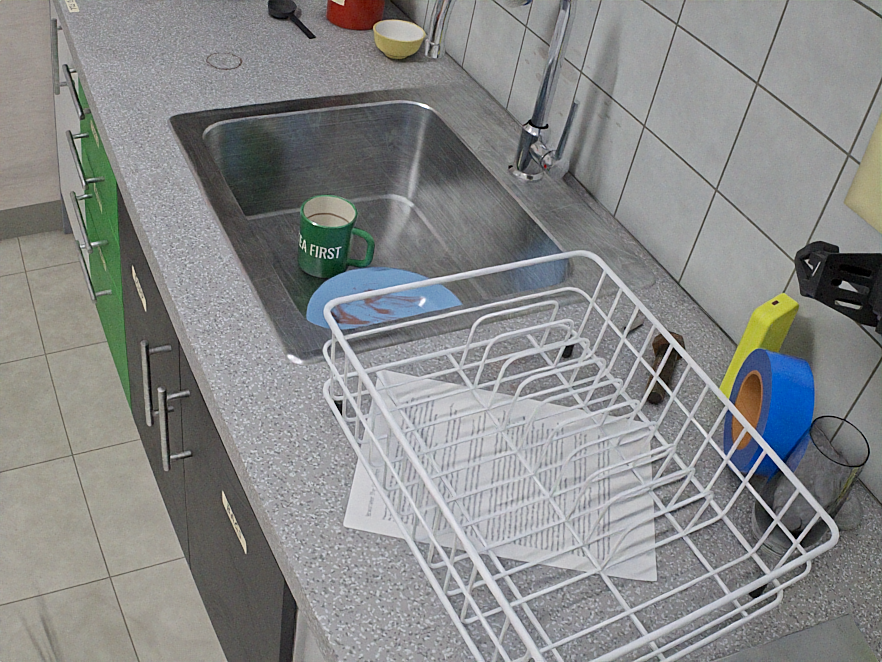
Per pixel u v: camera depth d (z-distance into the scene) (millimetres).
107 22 1507
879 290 762
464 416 934
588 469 937
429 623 773
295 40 1552
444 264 1431
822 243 795
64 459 1911
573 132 1339
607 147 1278
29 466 1877
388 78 1498
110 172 1519
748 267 1088
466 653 757
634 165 1236
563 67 1325
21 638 1579
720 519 916
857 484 985
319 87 1436
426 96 1467
